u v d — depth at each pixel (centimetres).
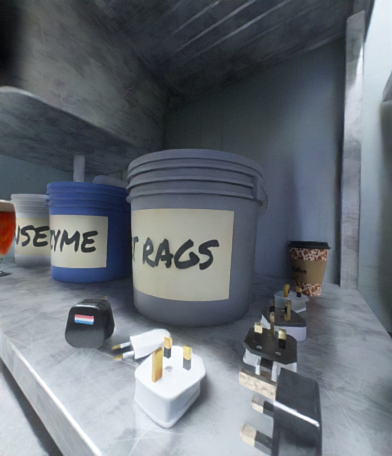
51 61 41.8
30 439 29.0
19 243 62.1
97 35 49.6
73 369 17.5
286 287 32.6
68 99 45.0
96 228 44.5
